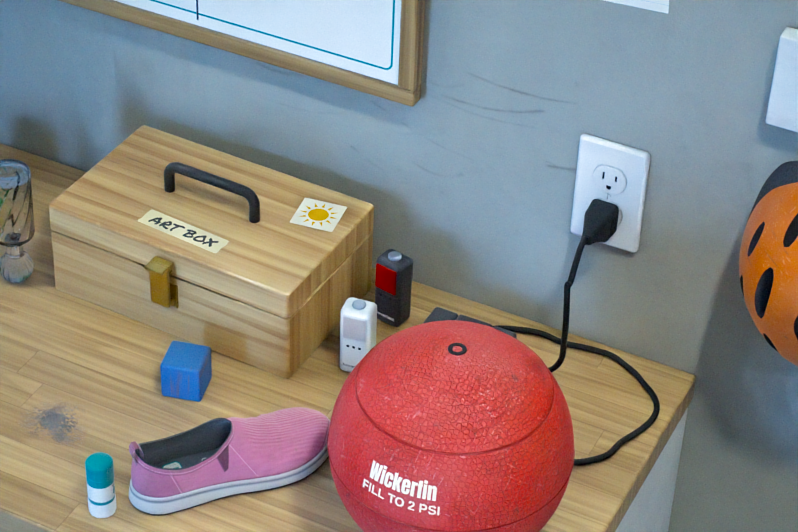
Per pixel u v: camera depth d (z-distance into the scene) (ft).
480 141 6.475
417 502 5.403
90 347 6.594
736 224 6.193
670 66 5.994
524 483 5.429
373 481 5.450
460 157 6.549
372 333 6.425
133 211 6.600
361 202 6.677
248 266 6.388
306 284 6.377
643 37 5.982
